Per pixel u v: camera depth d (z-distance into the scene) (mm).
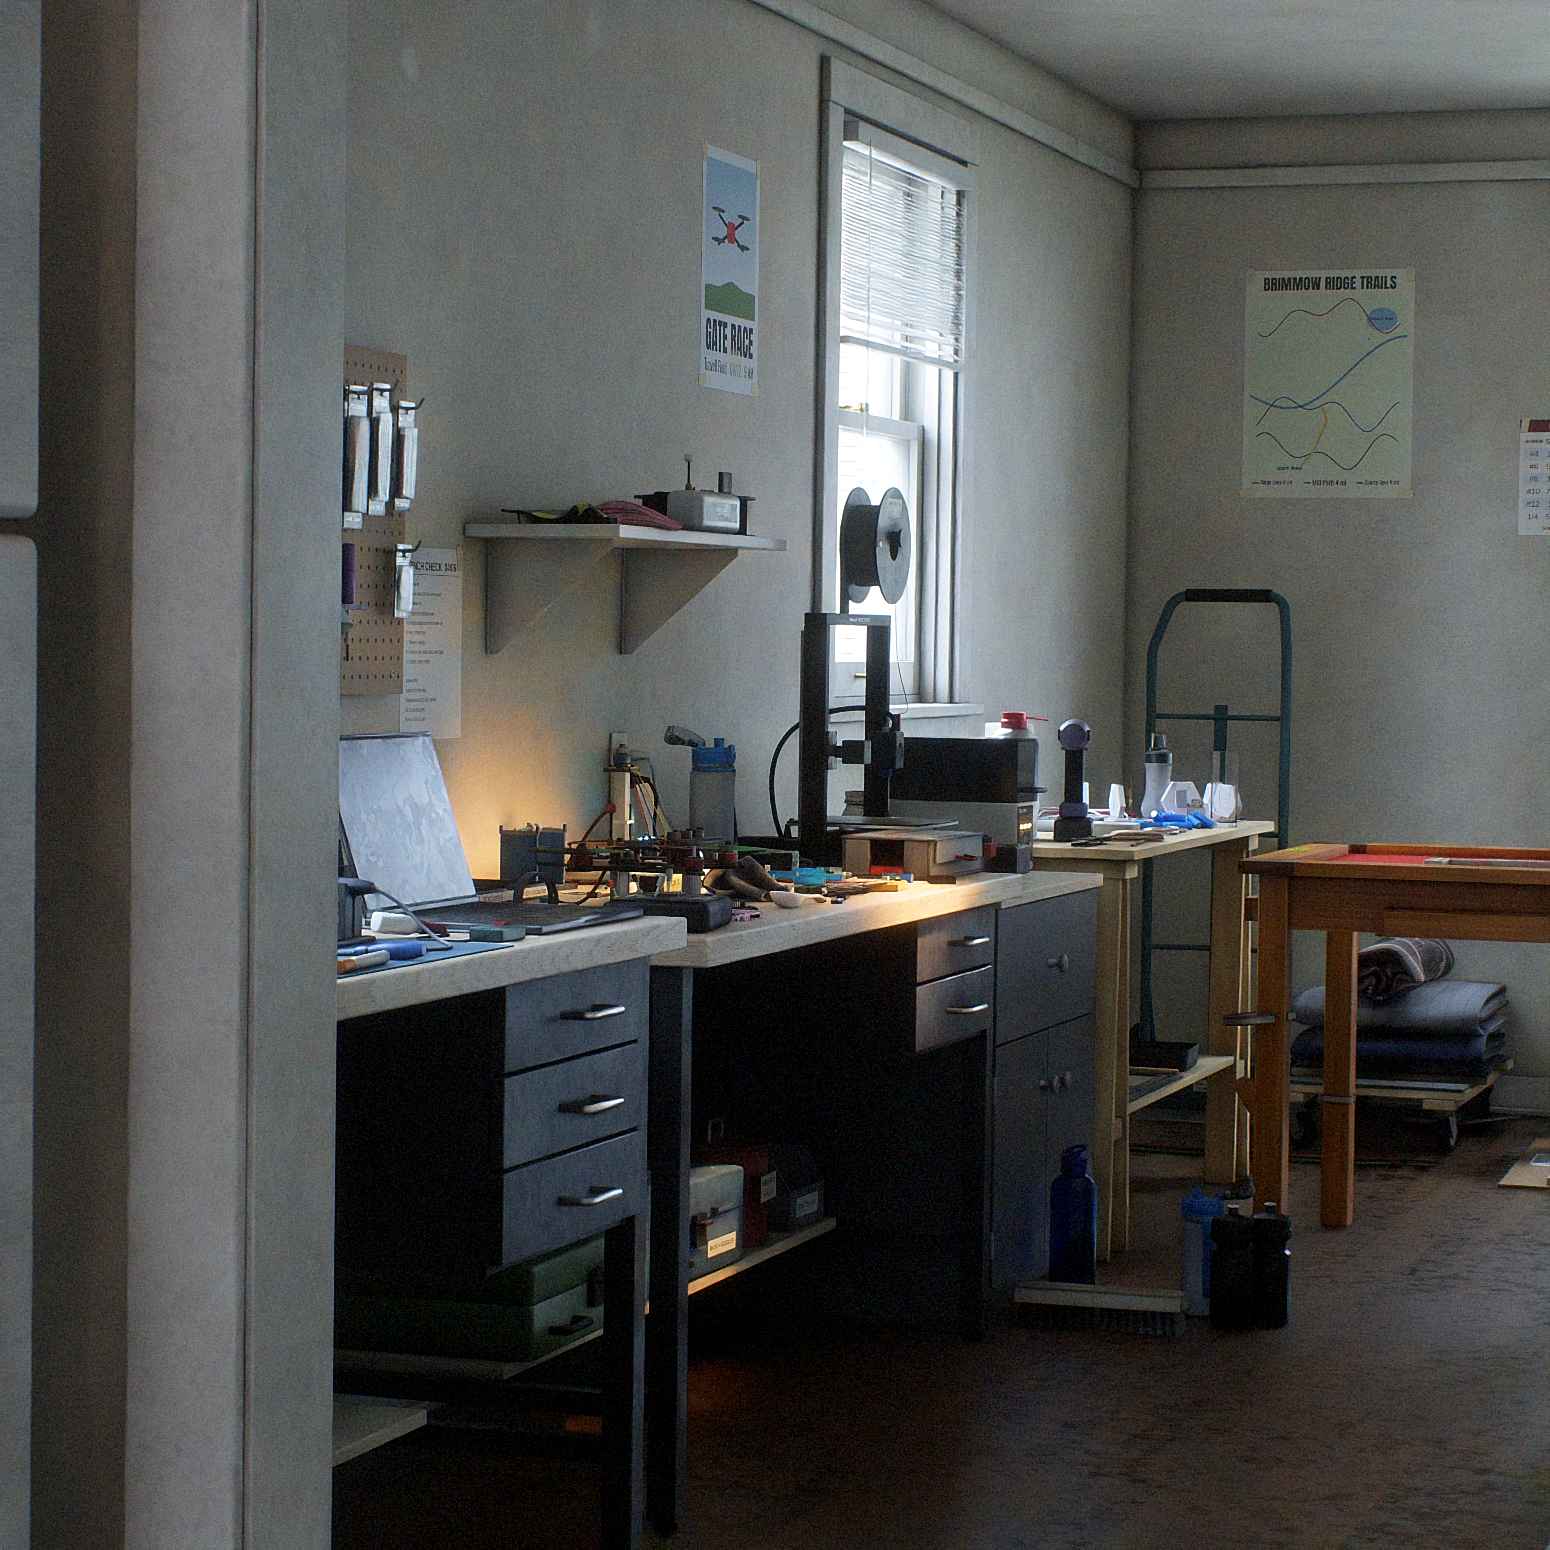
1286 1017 6847
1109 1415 5602
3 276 2307
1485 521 9261
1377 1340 6238
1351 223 9345
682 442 6520
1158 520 9527
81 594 2581
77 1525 2604
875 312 7492
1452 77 8703
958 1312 6282
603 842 5359
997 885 6036
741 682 6839
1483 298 9246
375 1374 4962
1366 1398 5756
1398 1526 4923
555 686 6007
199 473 2529
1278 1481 5177
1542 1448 5415
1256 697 9460
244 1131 2547
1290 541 9419
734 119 6726
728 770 6220
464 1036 4152
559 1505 4972
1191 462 9495
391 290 5390
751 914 5073
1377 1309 6529
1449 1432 5516
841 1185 6342
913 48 7728
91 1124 2591
